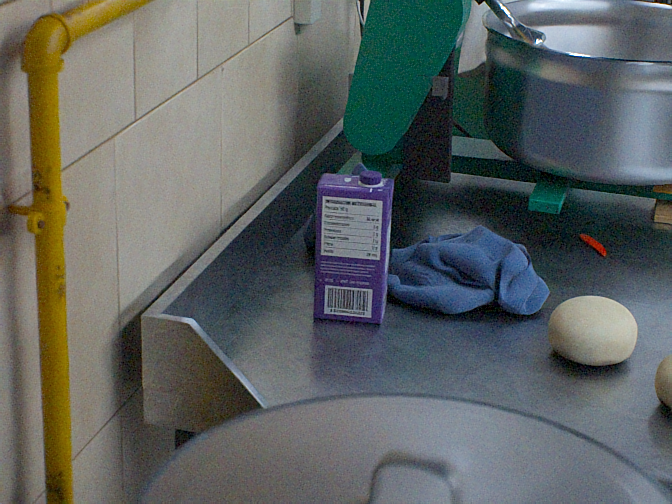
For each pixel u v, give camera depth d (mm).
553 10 2418
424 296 1888
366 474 869
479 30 2731
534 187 2203
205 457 897
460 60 2737
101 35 1520
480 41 2711
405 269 1951
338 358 1762
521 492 857
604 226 2230
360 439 913
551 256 2104
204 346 1627
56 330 1398
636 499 867
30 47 1289
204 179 1899
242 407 1642
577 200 2338
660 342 1841
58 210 1351
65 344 1413
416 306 1904
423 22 2042
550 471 887
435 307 1889
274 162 2197
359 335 1826
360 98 2112
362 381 1707
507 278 1894
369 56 2084
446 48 2047
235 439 919
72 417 1587
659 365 1677
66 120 1467
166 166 1758
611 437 1602
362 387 1692
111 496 1734
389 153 2279
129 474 1782
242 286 1929
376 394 985
